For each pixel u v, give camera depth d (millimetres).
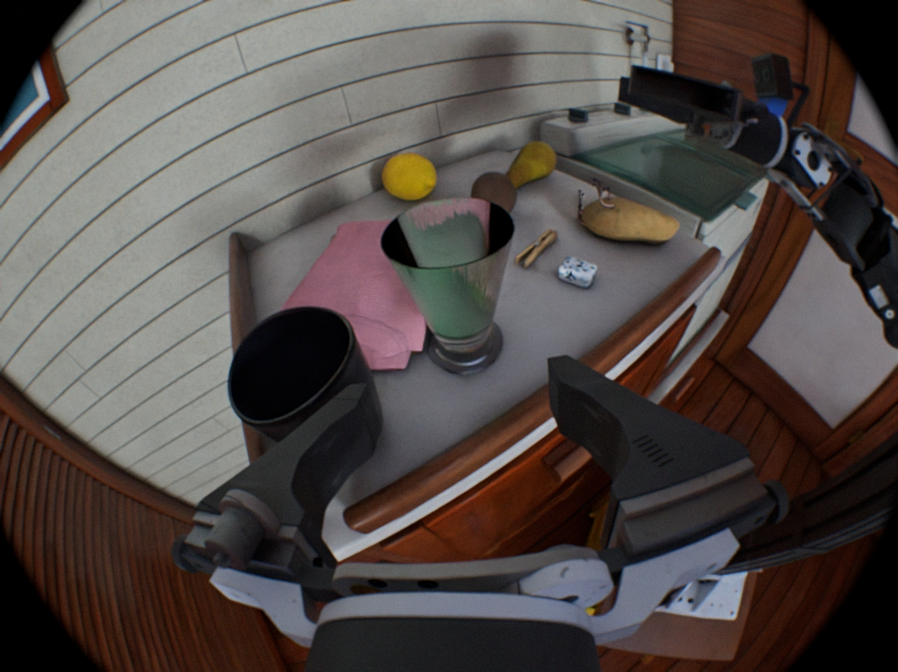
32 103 117
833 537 110
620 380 310
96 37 140
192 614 431
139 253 369
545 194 454
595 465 738
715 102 162
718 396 1021
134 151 285
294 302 328
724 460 60
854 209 125
